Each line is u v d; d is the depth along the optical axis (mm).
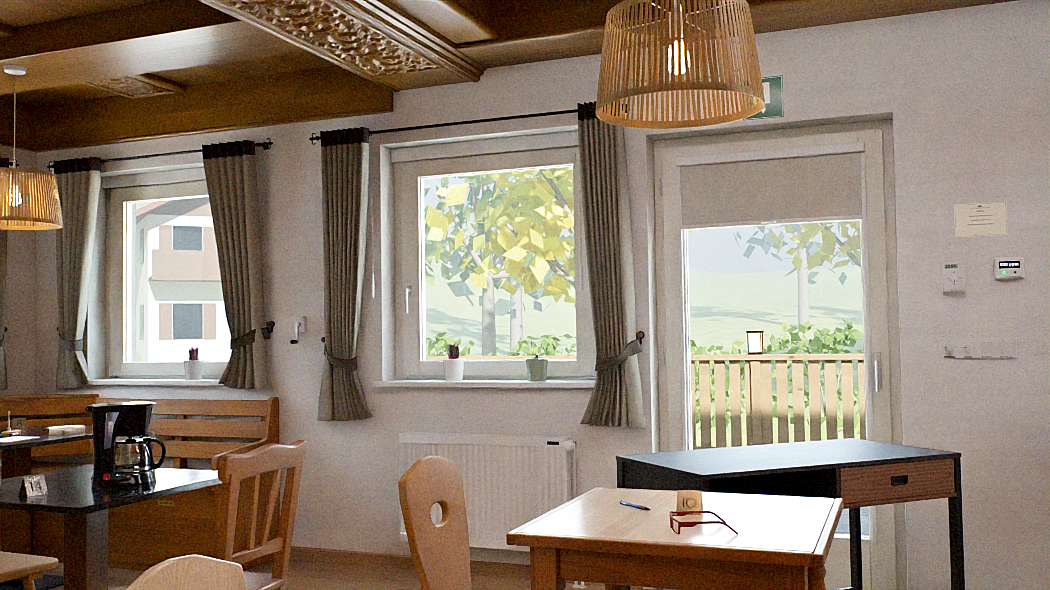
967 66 4074
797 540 2084
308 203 5283
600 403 4564
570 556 2215
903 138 4159
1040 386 3933
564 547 2154
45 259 5993
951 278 4031
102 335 5952
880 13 4148
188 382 5499
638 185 4591
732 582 2077
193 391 5533
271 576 3009
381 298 5094
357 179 5042
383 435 5062
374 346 5099
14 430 4975
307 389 5246
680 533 2175
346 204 5063
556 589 2203
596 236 4578
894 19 4188
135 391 5692
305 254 5280
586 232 4559
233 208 5322
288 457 2945
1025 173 3979
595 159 4564
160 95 5657
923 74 4137
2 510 4724
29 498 2802
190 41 4293
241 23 4059
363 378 5118
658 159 4700
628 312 4495
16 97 5796
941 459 3389
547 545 2169
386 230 5159
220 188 5373
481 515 4725
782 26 4305
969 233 4048
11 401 5582
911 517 4097
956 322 4057
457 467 2819
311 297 5256
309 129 5297
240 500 4964
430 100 5023
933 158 4111
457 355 4949
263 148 5401
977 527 4002
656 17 2281
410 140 5059
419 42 4298
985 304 4018
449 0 4055
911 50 4158
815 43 4309
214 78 5442
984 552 3989
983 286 4023
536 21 4502
